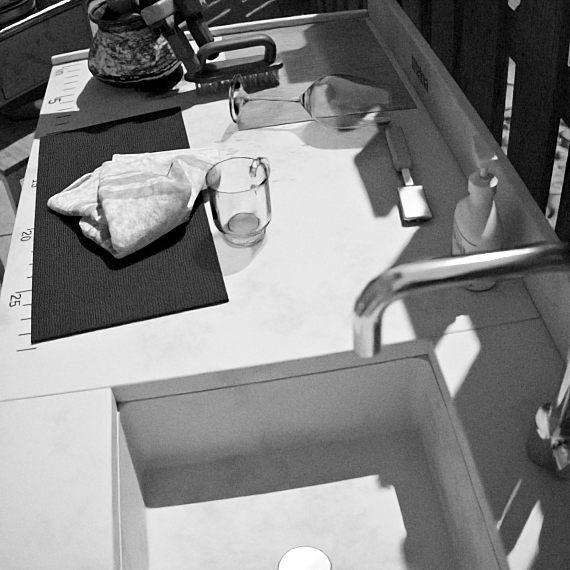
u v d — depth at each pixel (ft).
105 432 2.434
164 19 3.638
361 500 2.751
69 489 2.275
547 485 2.146
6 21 4.587
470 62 4.375
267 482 2.844
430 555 2.553
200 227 3.144
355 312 1.659
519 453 2.243
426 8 5.157
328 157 3.469
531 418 2.333
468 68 4.436
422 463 2.845
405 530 2.639
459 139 3.269
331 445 2.946
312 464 2.888
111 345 2.719
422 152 3.448
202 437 2.850
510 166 2.832
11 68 4.703
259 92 3.956
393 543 2.605
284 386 2.703
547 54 3.265
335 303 2.785
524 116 3.715
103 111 3.982
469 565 2.430
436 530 2.625
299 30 4.509
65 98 4.150
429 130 3.581
